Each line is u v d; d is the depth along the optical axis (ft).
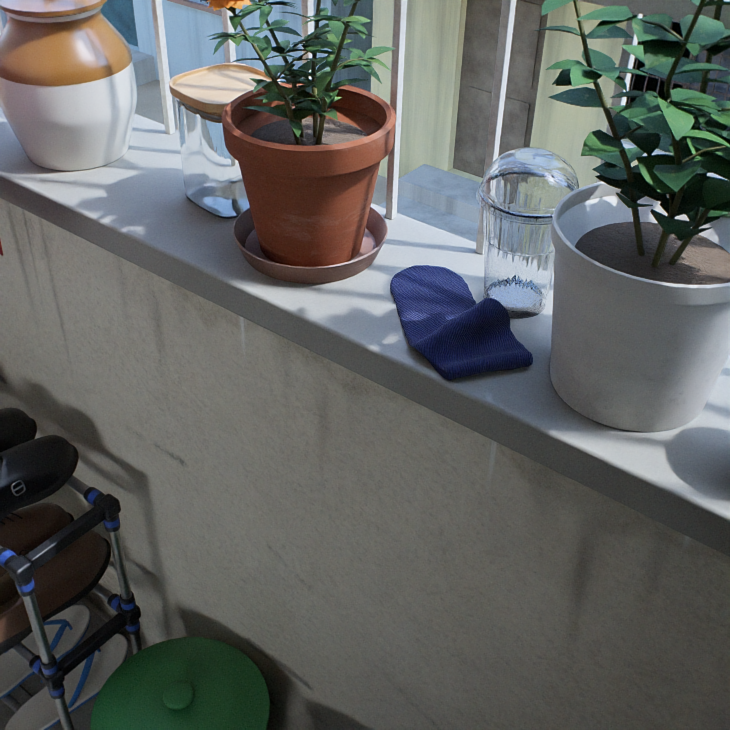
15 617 4.619
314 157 2.899
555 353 2.715
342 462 3.602
